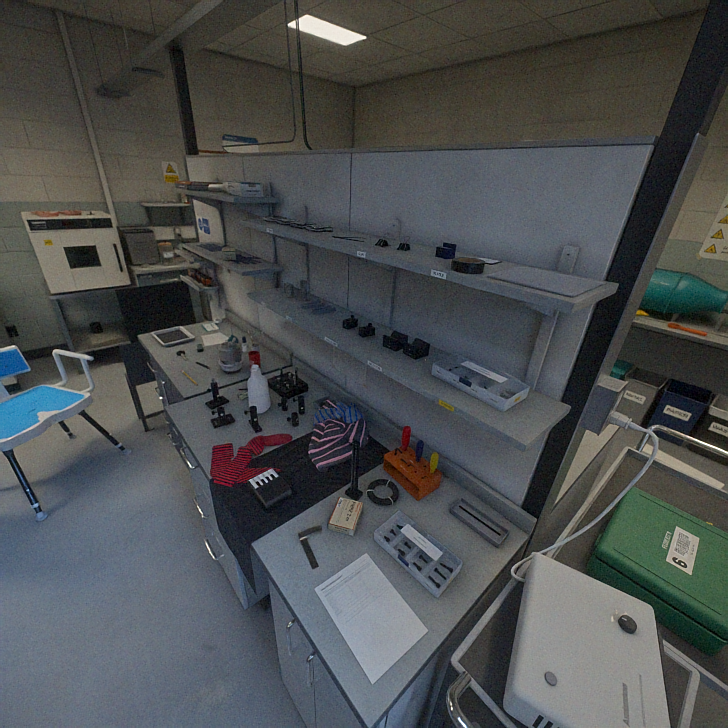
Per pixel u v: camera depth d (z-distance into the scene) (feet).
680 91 1.774
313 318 3.854
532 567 2.571
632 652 2.104
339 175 3.706
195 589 5.355
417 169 2.974
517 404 2.502
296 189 4.349
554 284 1.950
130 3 8.538
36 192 10.078
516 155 2.367
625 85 8.749
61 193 10.422
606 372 2.484
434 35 9.490
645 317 8.818
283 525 3.044
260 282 5.832
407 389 3.843
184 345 6.111
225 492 3.315
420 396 3.720
